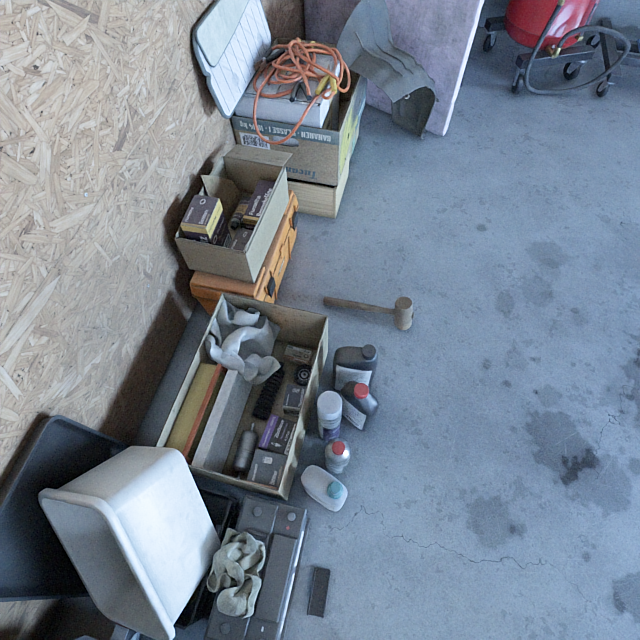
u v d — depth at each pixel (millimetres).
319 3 1831
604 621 1033
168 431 1068
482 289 1526
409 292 1524
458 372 1370
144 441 1274
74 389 947
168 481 886
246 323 1218
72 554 901
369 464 1232
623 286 1524
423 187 1783
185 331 1459
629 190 1761
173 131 1113
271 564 954
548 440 1257
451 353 1403
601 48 2303
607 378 1351
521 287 1528
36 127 703
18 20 628
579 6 1792
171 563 859
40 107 702
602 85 2033
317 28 1931
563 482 1198
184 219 1143
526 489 1191
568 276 1549
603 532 1132
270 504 1020
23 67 655
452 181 1798
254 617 914
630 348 1402
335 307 1498
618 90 2109
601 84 2038
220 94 1213
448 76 1709
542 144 1909
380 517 1162
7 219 689
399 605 1060
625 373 1358
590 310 1476
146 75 953
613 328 1440
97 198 887
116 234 976
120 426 1171
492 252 1608
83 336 939
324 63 1422
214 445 1114
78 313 907
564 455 1235
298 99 1324
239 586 901
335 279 1557
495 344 1417
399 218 1699
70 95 758
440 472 1218
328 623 1044
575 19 1840
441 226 1675
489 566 1099
